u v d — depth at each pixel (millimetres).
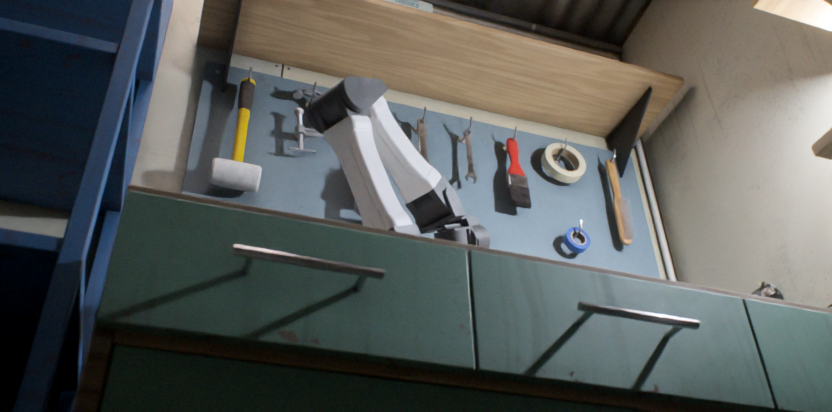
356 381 899
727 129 1938
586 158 2152
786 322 1148
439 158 1972
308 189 1784
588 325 1025
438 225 1417
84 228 1063
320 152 1858
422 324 944
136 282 856
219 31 1913
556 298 1034
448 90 2087
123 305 837
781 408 1051
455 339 947
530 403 957
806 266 1618
